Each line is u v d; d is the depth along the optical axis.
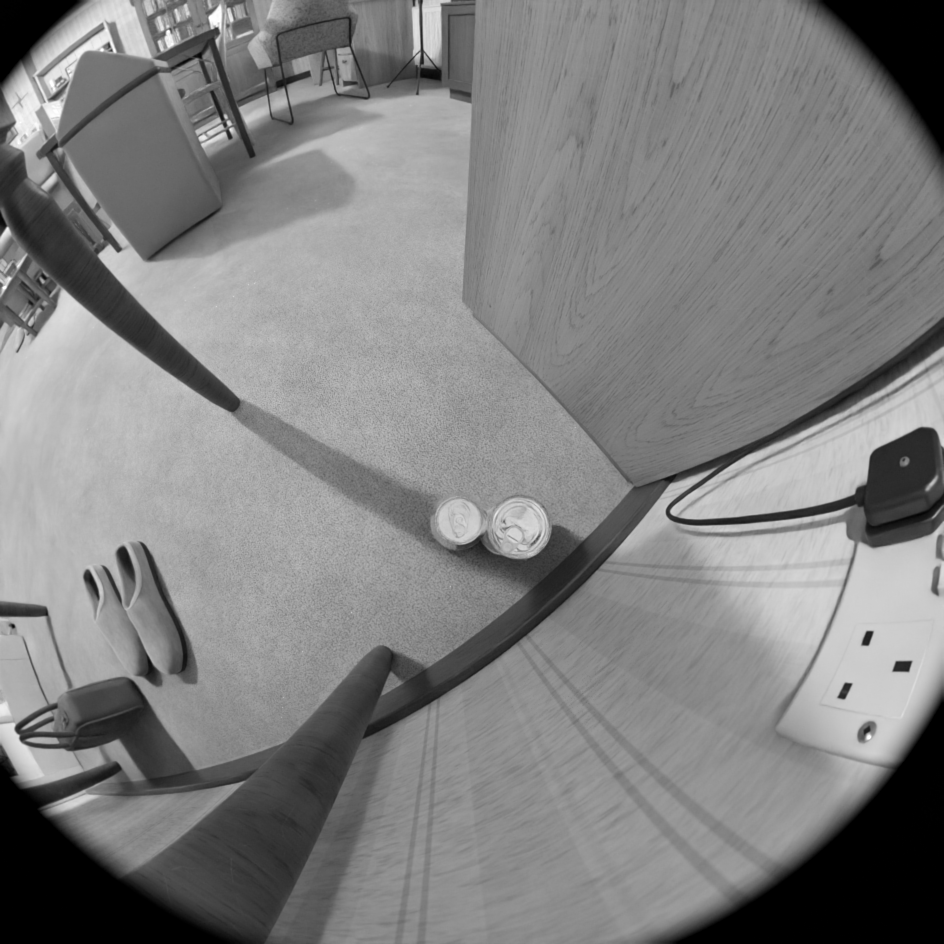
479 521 0.341
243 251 0.682
